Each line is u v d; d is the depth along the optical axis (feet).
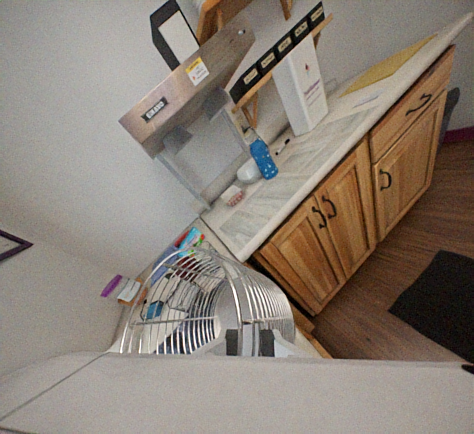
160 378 0.177
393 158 2.216
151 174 2.625
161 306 1.672
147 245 3.000
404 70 1.819
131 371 0.189
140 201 2.692
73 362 0.208
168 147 1.868
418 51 1.910
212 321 1.150
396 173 2.362
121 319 2.219
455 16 2.776
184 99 1.368
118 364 0.202
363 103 1.913
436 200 3.266
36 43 1.720
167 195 2.849
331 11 3.001
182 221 3.140
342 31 3.240
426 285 2.552
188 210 3.116
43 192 2.140
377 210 2.546
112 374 0.185
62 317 1.772
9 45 1.654
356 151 1.764
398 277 2.848
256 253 1.714
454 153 3.658
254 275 0.565
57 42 1.777
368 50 3.690
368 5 3.294
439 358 2.069
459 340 2.052
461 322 2.132
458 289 2.329
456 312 2.210
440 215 3.059
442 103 2.236
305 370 0.183
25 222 2.164
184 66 1.292
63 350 1.564
